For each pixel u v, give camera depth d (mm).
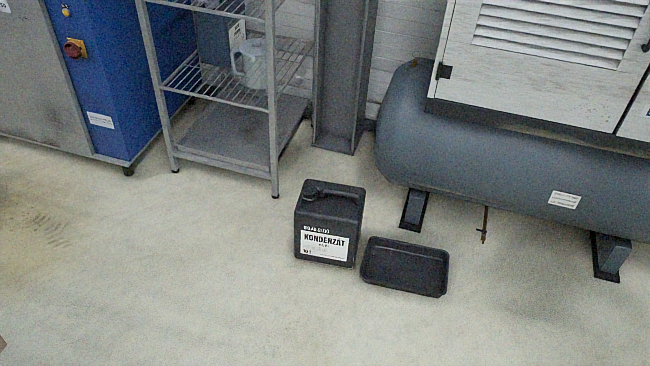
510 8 1387
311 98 2548
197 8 1703
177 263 1933
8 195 2149
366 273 1930
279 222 2104
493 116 1601
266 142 2277
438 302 1856
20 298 1795
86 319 1747
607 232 1843
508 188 1790
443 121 1765
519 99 1538
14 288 1824
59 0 1723
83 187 2202
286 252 1993
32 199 2138
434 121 1771
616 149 1550
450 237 2084
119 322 1744
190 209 2135
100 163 2316
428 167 1834
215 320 1765
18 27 1832
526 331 1785
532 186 1756
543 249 2059
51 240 1986
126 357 1655
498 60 1478
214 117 2394
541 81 1481
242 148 2240
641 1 1273
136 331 1723
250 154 2214
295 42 2367
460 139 1759
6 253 1933
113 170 2286
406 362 1683
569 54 1416
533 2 1357
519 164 1733
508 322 1808
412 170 1868
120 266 1912
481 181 1804
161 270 1906
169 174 2283
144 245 1988
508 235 2105
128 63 2003
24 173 2248
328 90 2348
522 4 1364
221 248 1993
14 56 1936
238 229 2067
